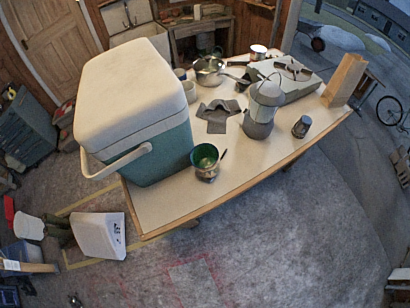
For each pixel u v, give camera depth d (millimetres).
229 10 1357
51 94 1362
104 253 924
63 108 1517
